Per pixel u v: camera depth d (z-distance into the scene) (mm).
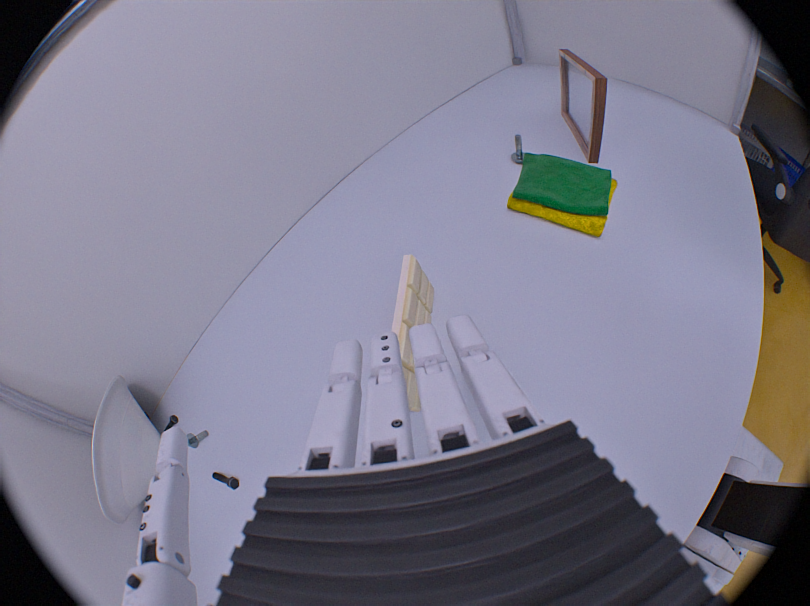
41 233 143
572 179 323
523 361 265
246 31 241
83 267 235
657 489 142
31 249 132
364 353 335
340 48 367
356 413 96
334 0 284
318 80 388
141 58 151
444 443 69
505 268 324
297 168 474
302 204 528
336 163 528
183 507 54
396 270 381
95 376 302
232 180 395
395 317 256
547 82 548
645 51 327
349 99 455
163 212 325
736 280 178
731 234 201
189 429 379
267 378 369
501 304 304
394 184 484
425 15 406
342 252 439
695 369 176
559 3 382
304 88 382
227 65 263
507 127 473
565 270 294
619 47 382
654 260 250
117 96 160
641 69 387
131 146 225
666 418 173
